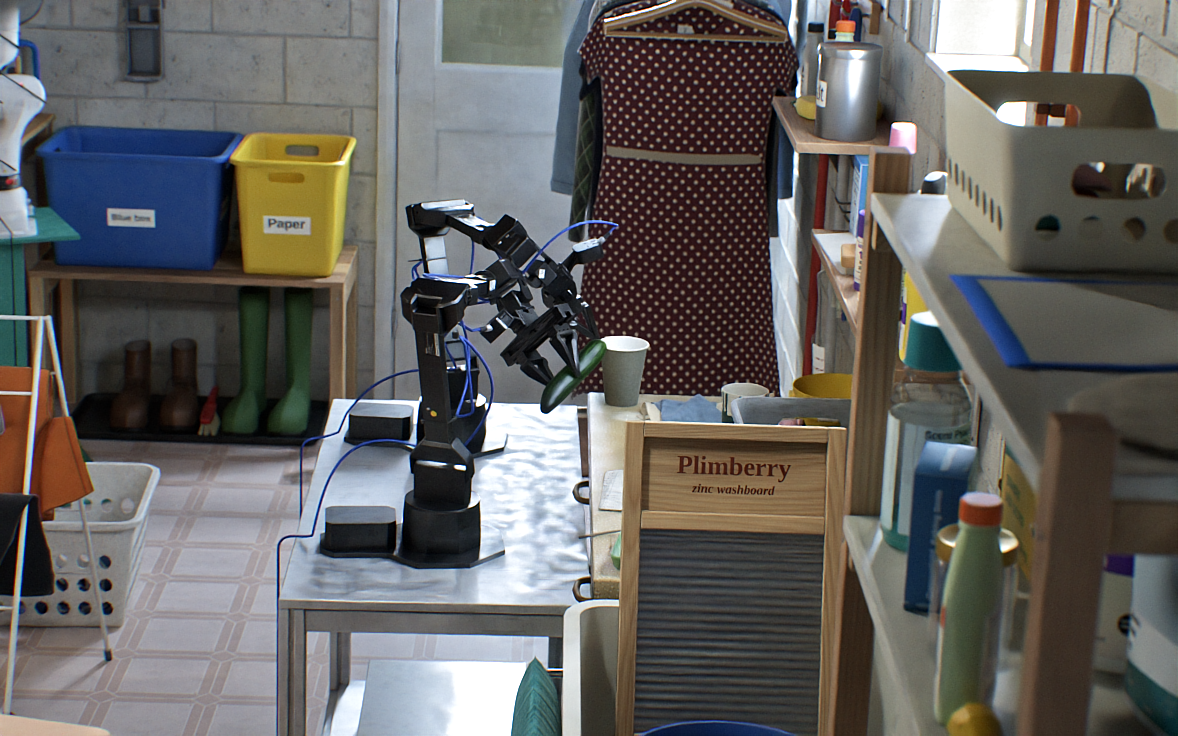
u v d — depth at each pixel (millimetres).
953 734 1777
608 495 3499
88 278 6199
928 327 2160
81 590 5172
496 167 6589
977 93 2169
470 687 4289
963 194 2093
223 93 6516
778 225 5691
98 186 6177
